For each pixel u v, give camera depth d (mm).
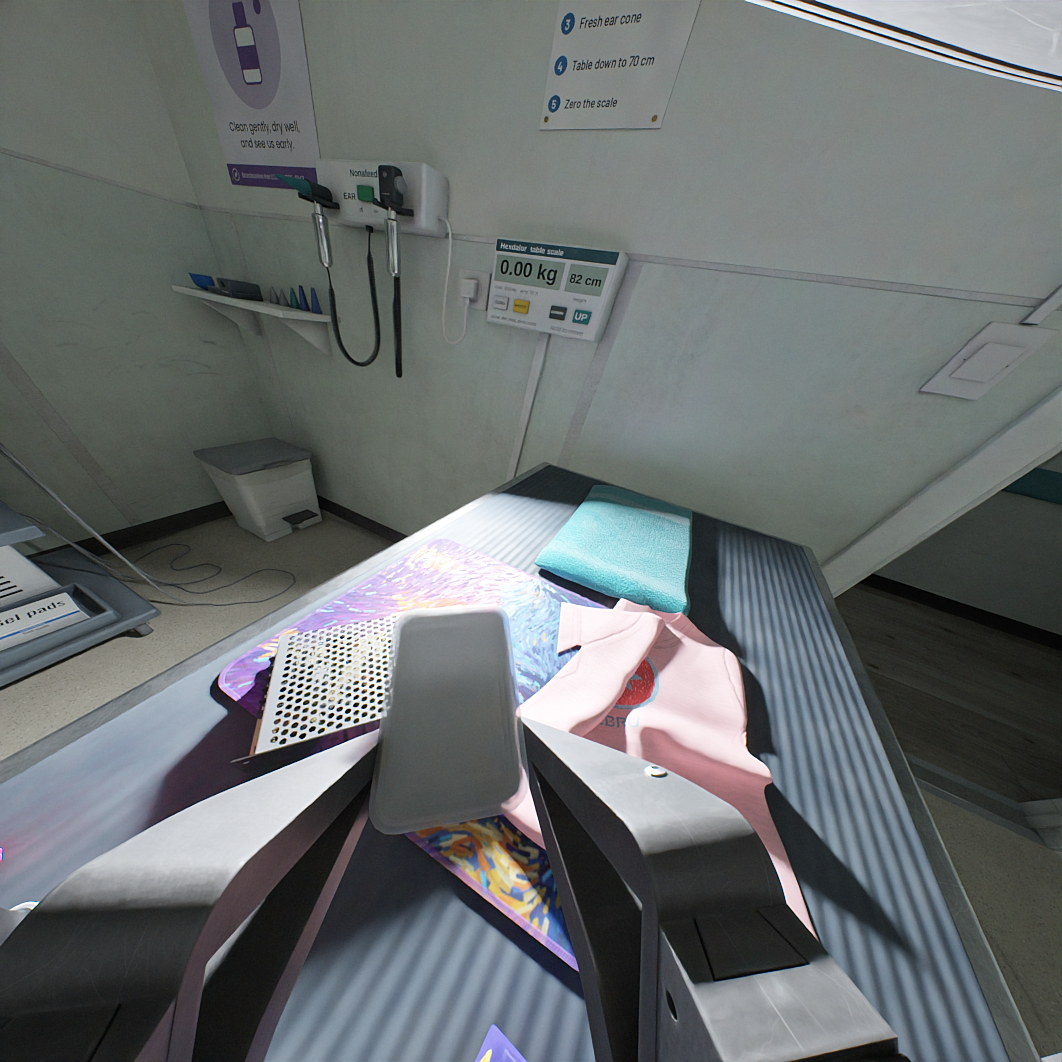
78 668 875
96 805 191
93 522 1141
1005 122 386
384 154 690
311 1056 140
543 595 397
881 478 616
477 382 886
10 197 748
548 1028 154
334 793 65
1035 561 1529
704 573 498
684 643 368
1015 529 1500
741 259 543
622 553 474
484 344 819
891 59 396
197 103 811
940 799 949
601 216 591
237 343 1221
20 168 741
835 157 450
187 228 985
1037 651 1631
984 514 1519
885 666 1370
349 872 185
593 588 410
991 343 465
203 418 1250
